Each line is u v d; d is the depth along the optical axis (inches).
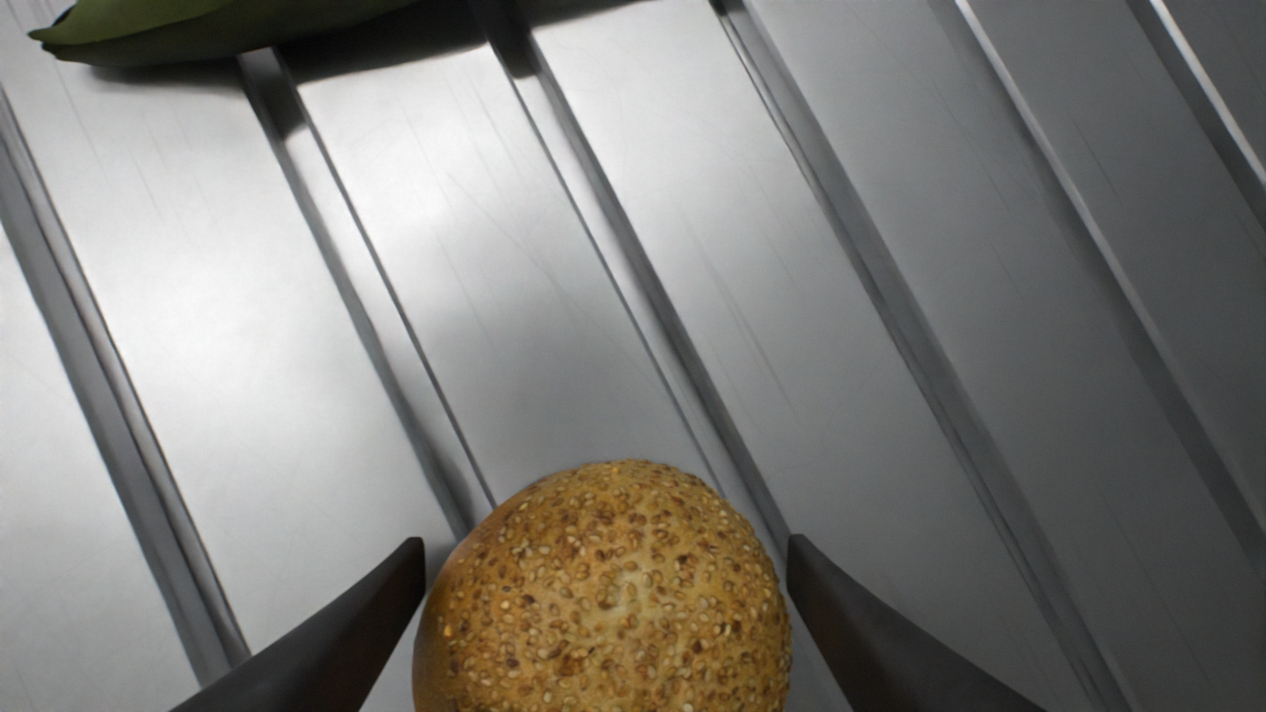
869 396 6.44
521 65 7.01
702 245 6.46
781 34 6.92
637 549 4.66
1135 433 6.73
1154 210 7.16
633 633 4.46
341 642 3.80
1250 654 6.53
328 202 6.54
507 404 5.99
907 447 6.41
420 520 5.75
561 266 6.25
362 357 5.90
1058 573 6.46
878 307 7.10
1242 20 7.71
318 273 5.96
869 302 6.59
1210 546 6.65
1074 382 6.73
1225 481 6.94
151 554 5.48
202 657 5.45
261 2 5.49
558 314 6.18
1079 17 7.43
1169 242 7.13
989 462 6.66
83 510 5.44
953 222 6.84
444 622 4.75
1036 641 6.27
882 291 7.03
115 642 5.32
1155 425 6.77
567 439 6.01
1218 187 7.31
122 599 5.38
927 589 6.22
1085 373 6.77
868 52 7.02
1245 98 7.54
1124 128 7.28
